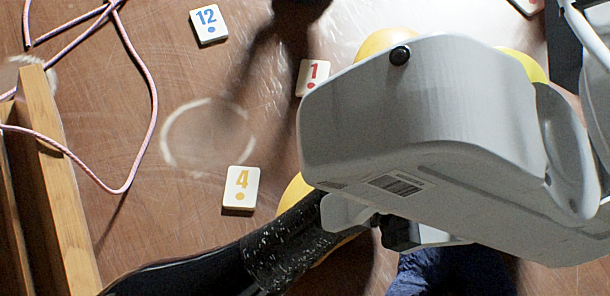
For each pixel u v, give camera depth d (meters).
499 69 0.407
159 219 0.900
